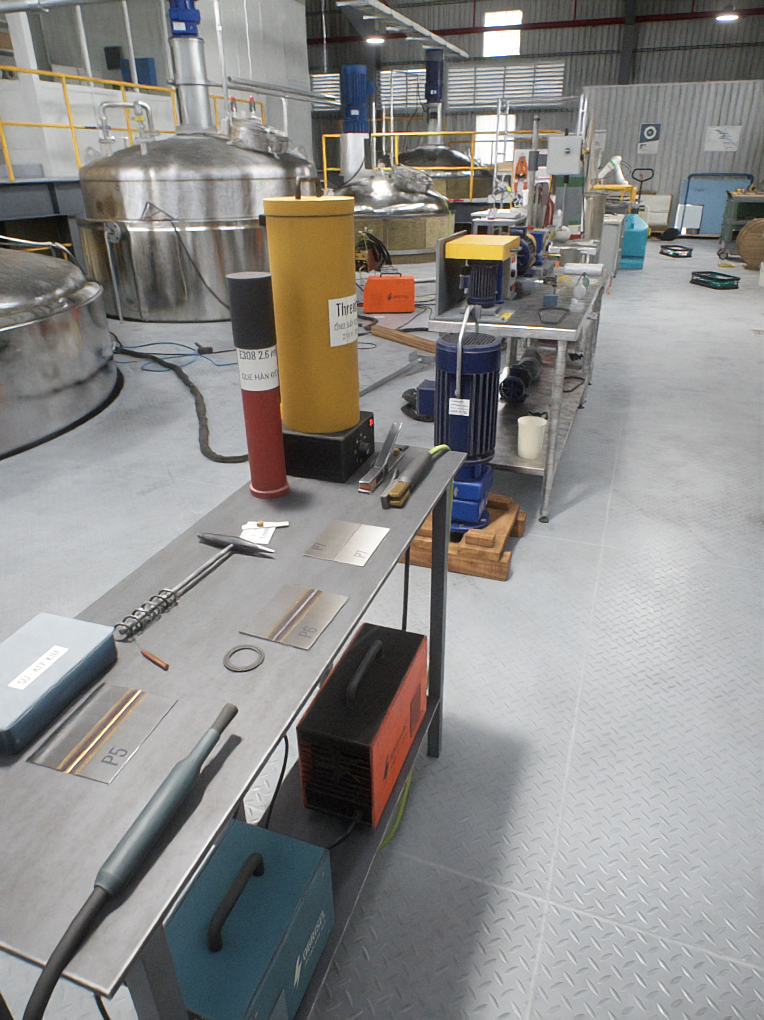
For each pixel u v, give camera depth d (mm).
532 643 2097
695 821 1526
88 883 565
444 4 15571
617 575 2436
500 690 1912
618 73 15007
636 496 3007
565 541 2657
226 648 840
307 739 1228
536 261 3464
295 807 1335
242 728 720
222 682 785
